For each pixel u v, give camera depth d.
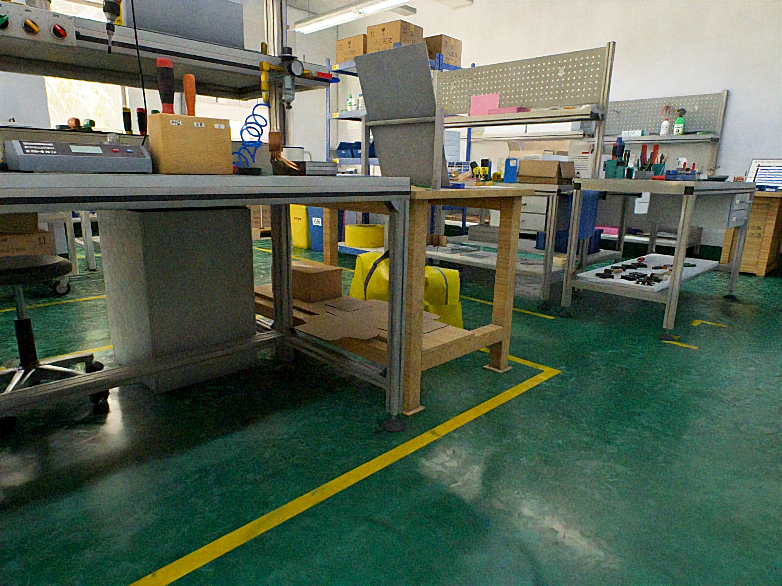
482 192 1.751
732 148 4.871
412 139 1.683
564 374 2.114
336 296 2.417
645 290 2.669
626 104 5.491
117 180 0.923
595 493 1.327
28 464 1.397
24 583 1.002
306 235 5.222
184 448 1.494
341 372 2.082
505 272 2.033
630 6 5.318
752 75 4.677
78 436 1.547
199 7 1.345
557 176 3.041
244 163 1.523
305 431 1.607
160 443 1.518
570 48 5.830
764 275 4.399
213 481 1.341
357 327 1.957
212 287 1.919
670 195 3.305
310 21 6.476
